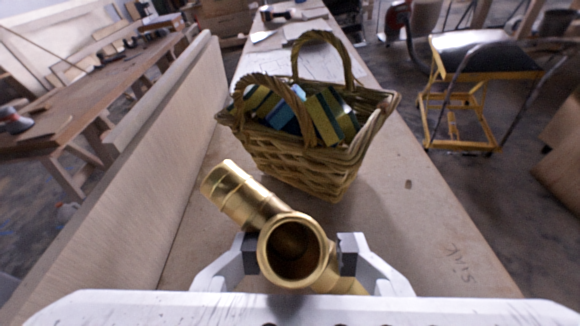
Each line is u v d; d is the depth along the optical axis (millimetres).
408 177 470
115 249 304
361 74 829
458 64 1379
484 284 318
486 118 1909
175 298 87
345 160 296
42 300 213
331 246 140
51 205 2046
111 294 89
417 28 3174
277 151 416
